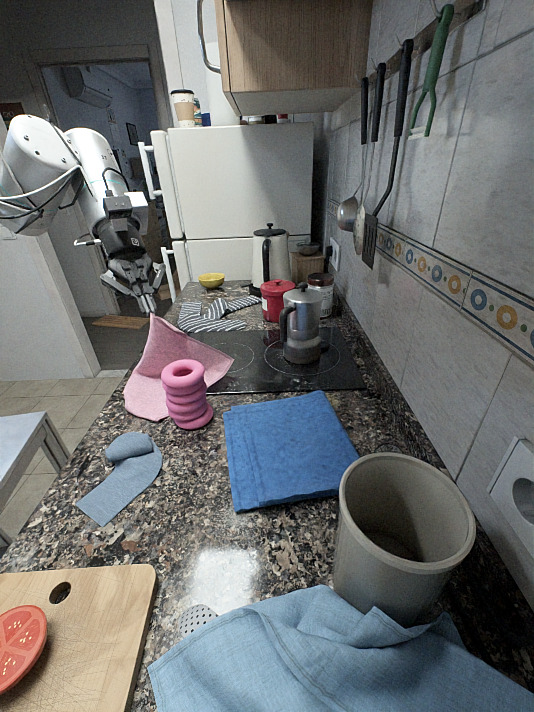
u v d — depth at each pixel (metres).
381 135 0.619
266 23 0.653
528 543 0.281
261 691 0.256
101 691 0.283
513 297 0.299
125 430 0.592
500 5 0.301
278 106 0.907
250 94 0.741
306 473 0.476
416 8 0.462
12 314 2.099
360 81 0.704
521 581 0.304
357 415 0.602
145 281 0.608
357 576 0.290
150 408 0.631
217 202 1.213
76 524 0.436
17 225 0.618
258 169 1.156
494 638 0.316
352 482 0.323
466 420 0.381
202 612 0.313
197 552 0.398
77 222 2.899
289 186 1.187
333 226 1.105
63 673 0.294
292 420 0.577
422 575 0.246
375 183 0.664
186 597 0.356
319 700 0.257
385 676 0.266
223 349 0.829
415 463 0.323
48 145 0.525
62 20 2.201
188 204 1.215
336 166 1.021
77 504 0.460
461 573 0.366
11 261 1.914
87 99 3.817
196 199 1.206
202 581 0.370
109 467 0.519
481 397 0.352
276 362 0.764
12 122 0.499
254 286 1.173
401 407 0.544
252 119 1.165
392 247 0.585
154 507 0.454
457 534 0.281
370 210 0.703
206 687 0.278
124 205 0.531
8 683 0.270
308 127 1.092
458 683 0.276
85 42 2.262
